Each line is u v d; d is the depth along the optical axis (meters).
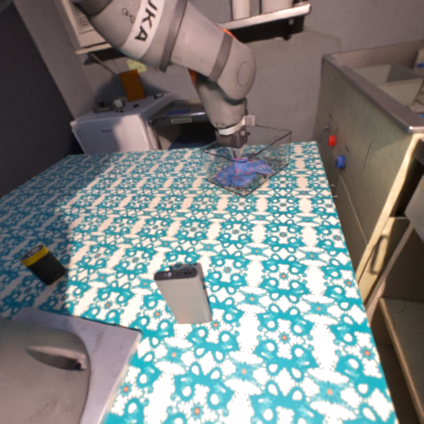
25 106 1.244
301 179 0.700
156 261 0.530
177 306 0.361
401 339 0.575
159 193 0.772
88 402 0.320
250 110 1.566
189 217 0.641
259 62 1.375
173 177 0.847
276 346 0.351
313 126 1.535
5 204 0.900
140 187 0.828
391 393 0.718
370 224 0.591
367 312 0.727
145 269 0.516
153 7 0.337
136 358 0.370
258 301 0.413
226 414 0.298
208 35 0.387
